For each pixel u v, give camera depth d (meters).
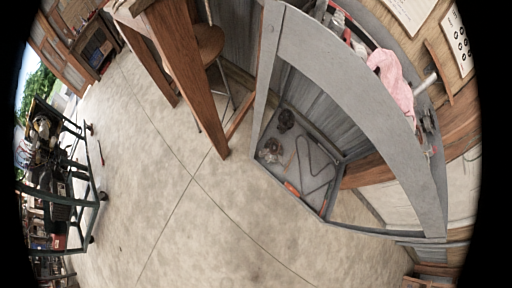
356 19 0.262
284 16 0.134
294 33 0.143
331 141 0.861
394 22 0.160
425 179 0.074
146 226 0.772
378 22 0.204
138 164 0.911
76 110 1.084
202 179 0.905
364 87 0.116
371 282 0.620
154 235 0.760
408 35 0.136
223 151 0.827
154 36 0.158
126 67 1.298
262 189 0.898
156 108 1.073
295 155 0.850
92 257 0.553
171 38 0.188
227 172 0.926
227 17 0.716
